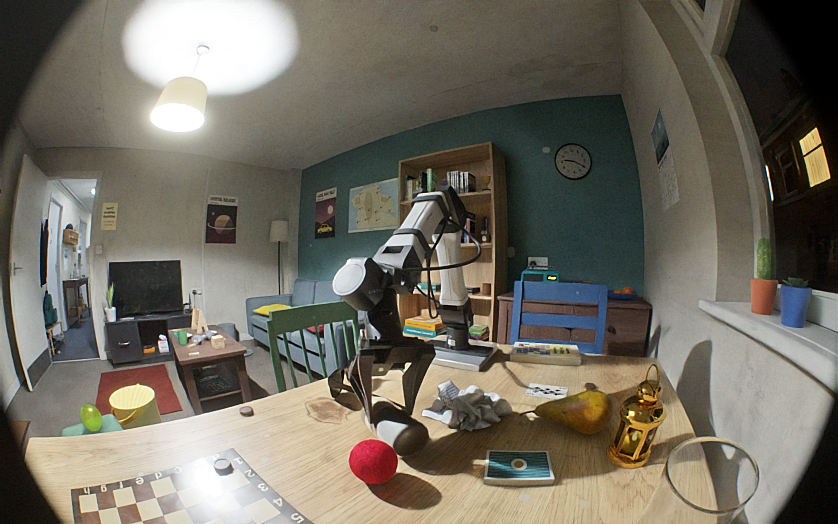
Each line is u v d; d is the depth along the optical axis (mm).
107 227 1565
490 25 1036
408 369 416
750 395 189
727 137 344
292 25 957
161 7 398
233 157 2737
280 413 418
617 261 1555
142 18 375
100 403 861
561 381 556
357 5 893
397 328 416
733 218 378
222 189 2779
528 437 363
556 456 303
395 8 939
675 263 800
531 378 593
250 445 308
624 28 686
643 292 1439
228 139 2232
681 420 282
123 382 1273
